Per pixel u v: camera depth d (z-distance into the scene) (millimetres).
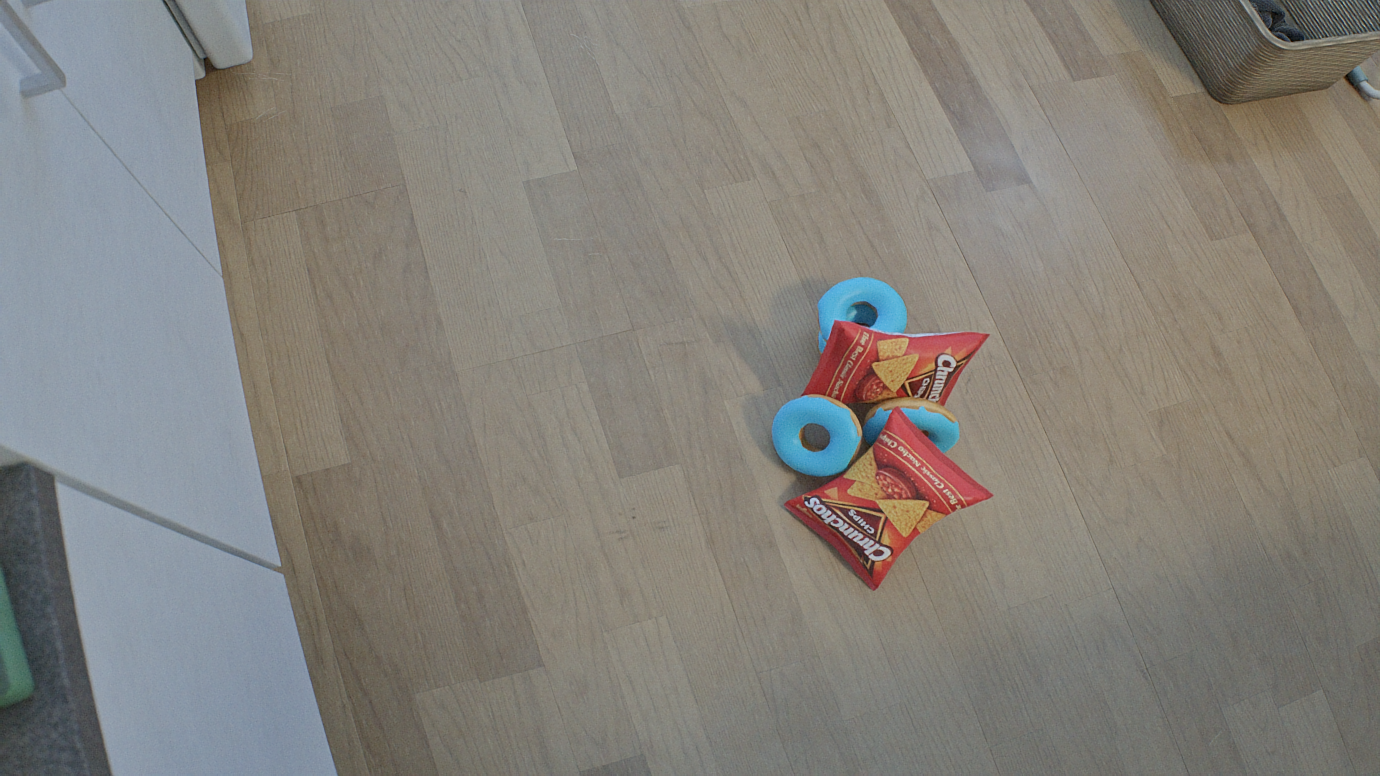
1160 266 1246
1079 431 1160
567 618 1042
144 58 919
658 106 1262
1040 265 1230
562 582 1054
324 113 1222
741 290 1184
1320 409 1198
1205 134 1326
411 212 1184
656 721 1014
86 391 610
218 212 1164
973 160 1274
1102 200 1272
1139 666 1072
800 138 1263
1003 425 1155
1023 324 1200
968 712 1042
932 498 1023
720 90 1278
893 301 1115
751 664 1042
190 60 1105
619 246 1191
